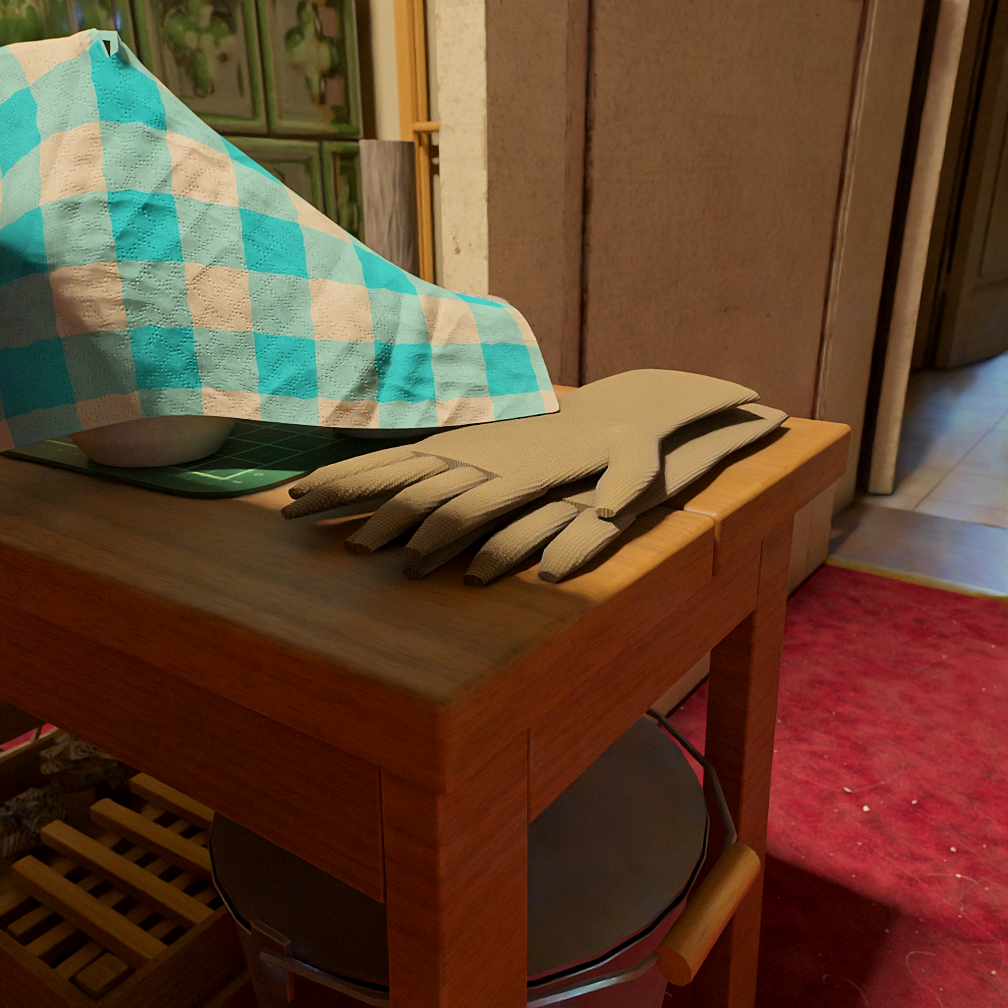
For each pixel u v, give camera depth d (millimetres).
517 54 635
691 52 840
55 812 822
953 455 2069
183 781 378
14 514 393
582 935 423
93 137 398
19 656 429
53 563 350
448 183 649
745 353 1079
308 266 417
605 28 723
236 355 416
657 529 374
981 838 900
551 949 416
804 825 911
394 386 425
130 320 406
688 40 832
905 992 737
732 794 556
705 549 383
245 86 1522
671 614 419
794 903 817
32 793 826
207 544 361
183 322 412
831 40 1104
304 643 284
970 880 849
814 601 1374
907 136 1735
